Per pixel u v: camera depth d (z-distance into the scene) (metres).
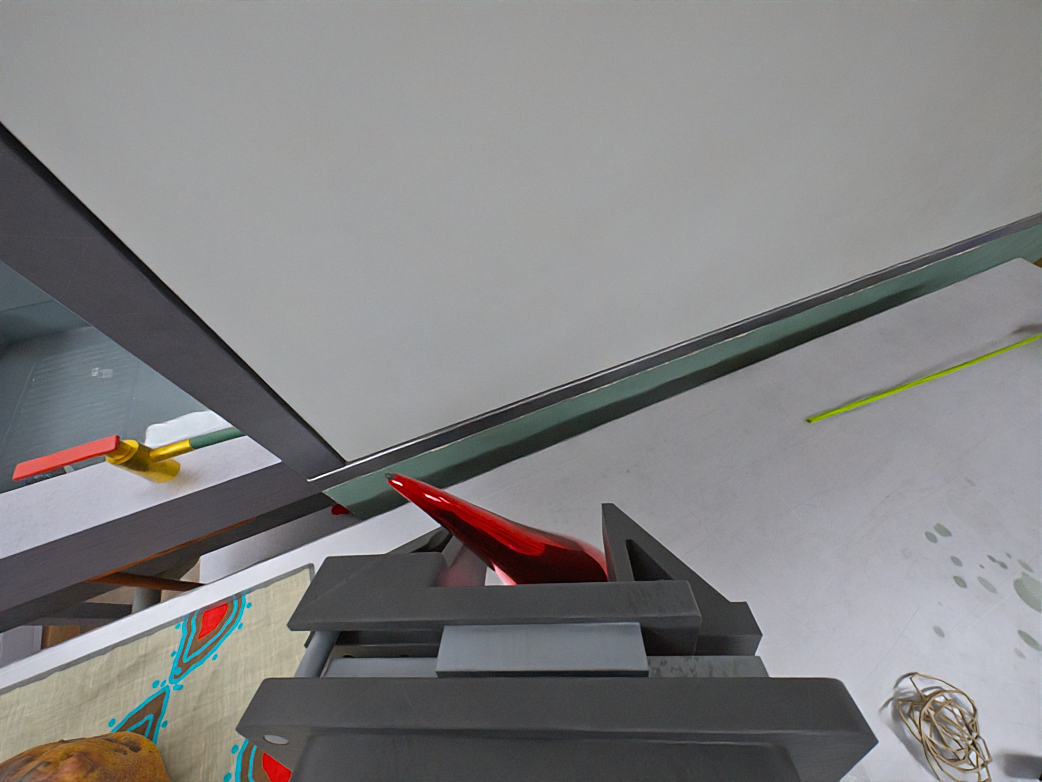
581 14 0.154
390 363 0.271
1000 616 0.311
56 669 0.279
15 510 0.345
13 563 0.333
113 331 0.173
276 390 0.247
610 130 0.199
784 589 0.320
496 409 0.395
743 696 0.057
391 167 0.170
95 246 0.146
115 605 0.724
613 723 0.056
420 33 0.138
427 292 0.234
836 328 0.676
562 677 0.062
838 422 0.417
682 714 0.056
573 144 0.197
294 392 0.255
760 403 0.429
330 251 0.188
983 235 0.603
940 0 0.220
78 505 0.349
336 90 0.141
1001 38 0.266
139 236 0.151
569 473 0.376
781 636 0.300
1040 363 0.473
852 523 0.353
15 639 0.888
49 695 0.270
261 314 0.200
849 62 0.228
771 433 0.407
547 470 0.378
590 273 0.284
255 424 0.259
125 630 0.294
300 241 0.179
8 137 0.119
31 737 0.257
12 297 0.680
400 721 0.060
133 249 0.154
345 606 0.078
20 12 0.102
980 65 0.280
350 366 0.257
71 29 0.107
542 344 0.332
